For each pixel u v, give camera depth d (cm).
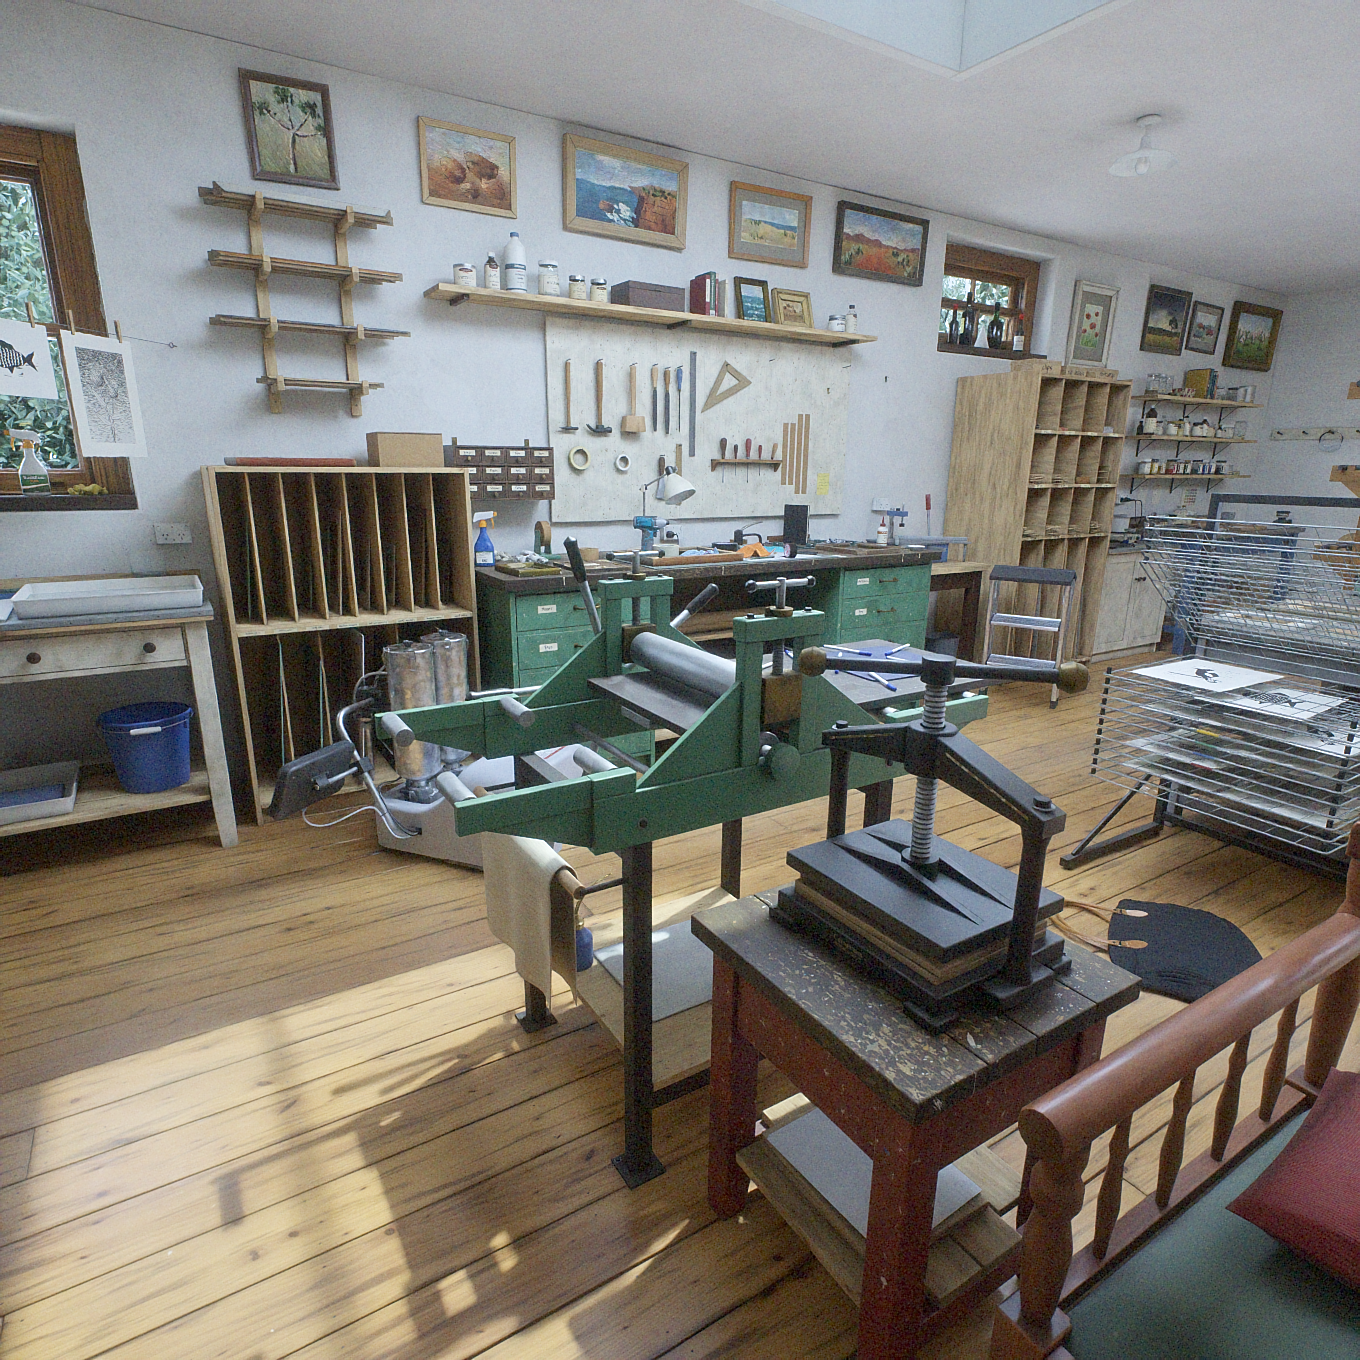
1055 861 288.6
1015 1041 108.6
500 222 351.9
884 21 285.3
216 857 284.7
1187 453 672.7
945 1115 108.4
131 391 283.2
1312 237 521.5
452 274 346.6
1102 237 526.9
